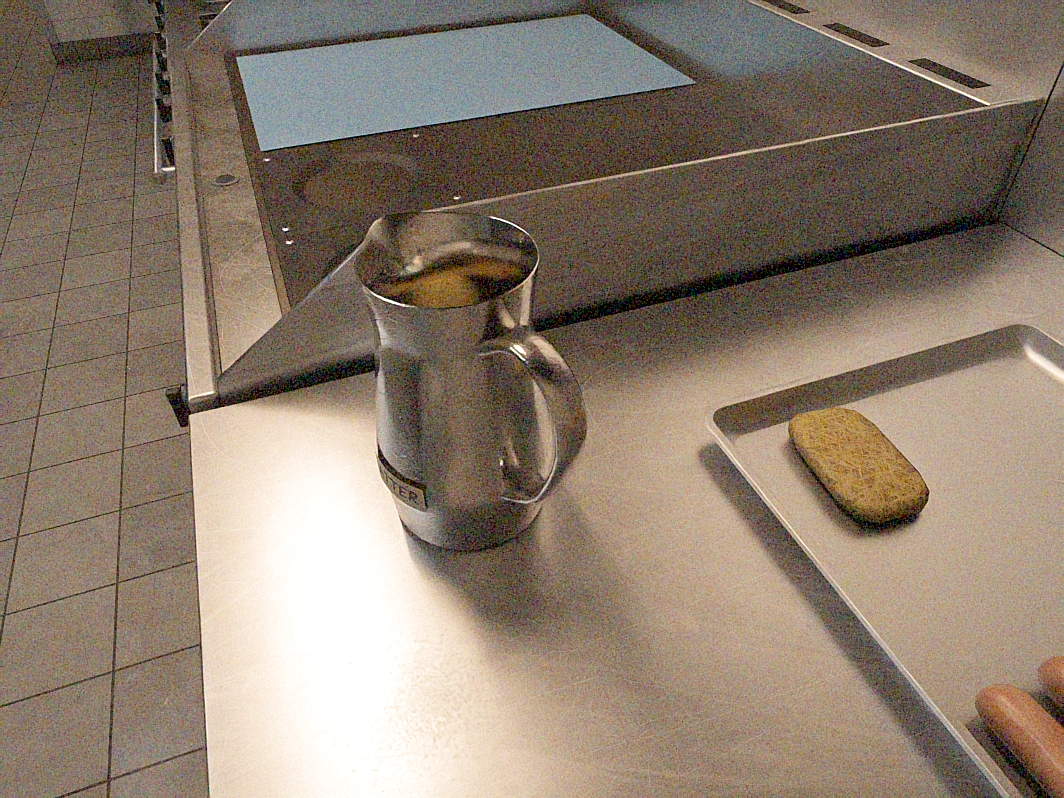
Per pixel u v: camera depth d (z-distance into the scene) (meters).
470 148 0.848
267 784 0.334
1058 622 0.386
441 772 0.337
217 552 0.431
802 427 0.476
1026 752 0.320
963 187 0.673
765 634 0.386
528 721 0.354
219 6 1.405
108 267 2.394
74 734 1.265
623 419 0.509
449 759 0.341
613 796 0.328
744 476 0.446
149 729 1.270
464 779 0.335
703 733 0.348
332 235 0.690
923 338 0.571
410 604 0.403
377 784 0.334
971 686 0.361
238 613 0.400
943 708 0.335
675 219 0.579
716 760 0.339
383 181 0.788
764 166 0.579
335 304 0.520
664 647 0.381
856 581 0.407
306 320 0.519
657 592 0.406
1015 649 0.375
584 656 0.378
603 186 0.538
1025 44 0.642
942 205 0.677
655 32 1.098
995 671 0.367
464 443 0.371
